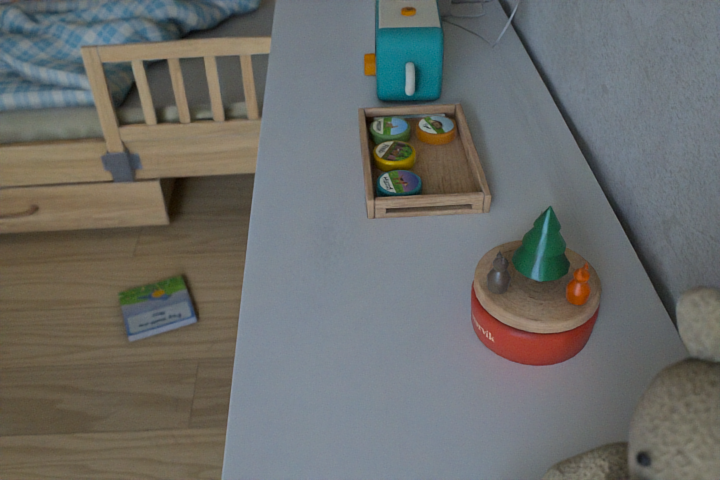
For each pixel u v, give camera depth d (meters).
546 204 0.764
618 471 0.378
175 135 1.782
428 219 0.750
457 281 0.674
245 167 1.875
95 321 1.744
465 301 0.653
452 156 0.831
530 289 0.585
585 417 0.550
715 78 0.562
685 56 0.610
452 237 0.725
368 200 0.737
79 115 1.807
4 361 1.649
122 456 1.441
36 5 2.227
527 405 0.561
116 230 2.025
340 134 0.888
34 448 1.460
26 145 1.807
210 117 1.814
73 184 1.893
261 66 1.987
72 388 1.582
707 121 0.579
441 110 0.889
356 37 1.116
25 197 1.906
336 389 0.579
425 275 0.682
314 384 0.584
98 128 1.816
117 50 1.632
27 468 1.422
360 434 0.545
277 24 1.166
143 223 1.981
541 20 1.034
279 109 0.943
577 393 0.568
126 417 1.517
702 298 0.306
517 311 0.566
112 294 1.818
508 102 0.940
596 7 0.813
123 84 1.807
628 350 0.601
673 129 0.641
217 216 2.062
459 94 0.961
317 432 0.547
